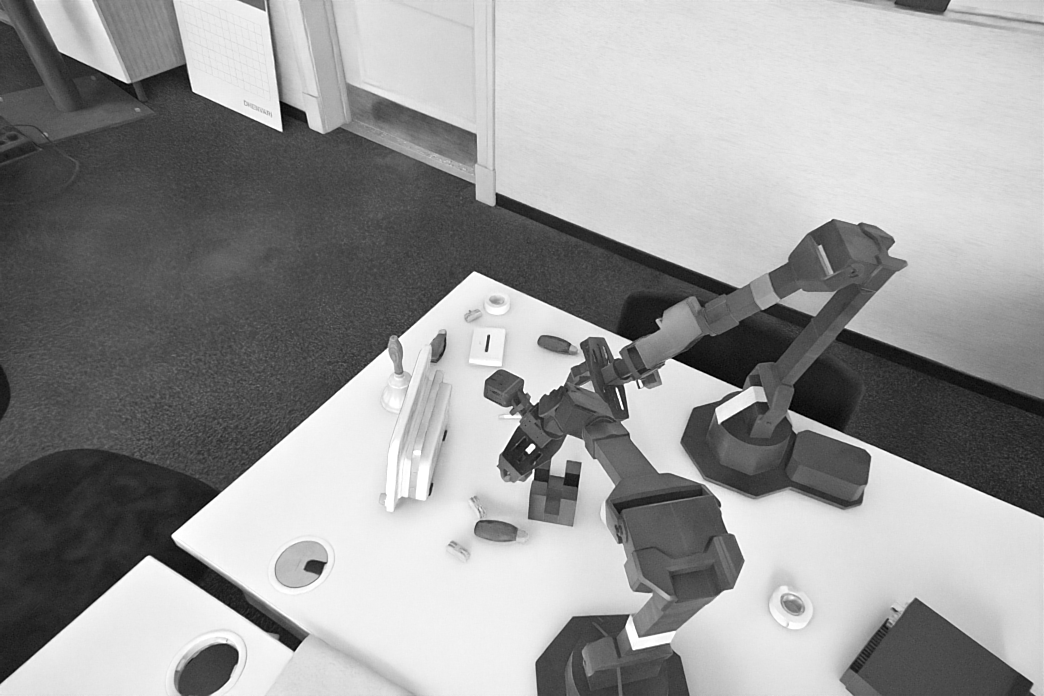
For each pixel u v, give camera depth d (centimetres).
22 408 220.0
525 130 275.6
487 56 263.3
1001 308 219.5
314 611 103.7
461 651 100.3
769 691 98.7
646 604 69.1
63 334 241.9
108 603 103.5
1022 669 103.4
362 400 131.7
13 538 136.4
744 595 107.9
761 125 224.3
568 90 254.8
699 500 65.1
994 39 183.9
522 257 282.2
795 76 211.2
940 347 236.3
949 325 230.4
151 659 98.3
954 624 107.0
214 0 324.3
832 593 109.0
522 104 269.4
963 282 220.5
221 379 230.5
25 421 216.7
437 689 96.8
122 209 291.6
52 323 245.3
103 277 262.6
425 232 291.3
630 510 63.9
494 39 259.4
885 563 113.0
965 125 196.8
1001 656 104.4
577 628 101.7
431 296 263.3
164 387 227.4
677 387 137.0
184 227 285.6
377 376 136.1
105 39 325.6
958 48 188.3
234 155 324.4
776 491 119.7
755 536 114.9
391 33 306.6
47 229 280.0
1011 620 108.1
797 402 136.4
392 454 102.6
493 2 250.6
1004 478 215.5
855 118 209.2
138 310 251.4
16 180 300.7
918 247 221.0
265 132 339.9
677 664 99.0
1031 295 213.3
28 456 208.2
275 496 116.8
